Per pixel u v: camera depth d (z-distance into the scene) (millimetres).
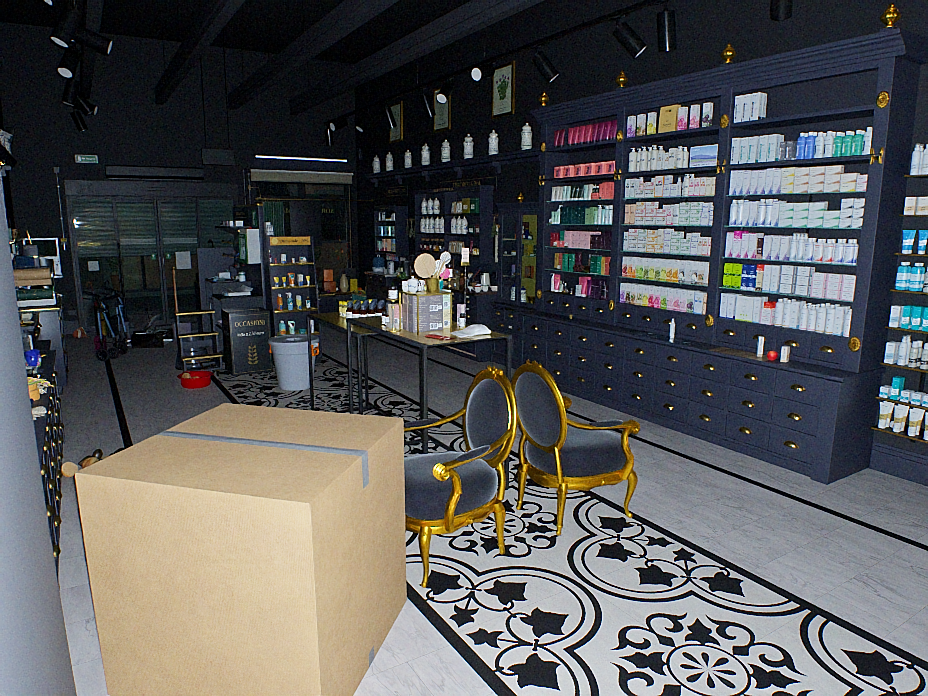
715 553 3406
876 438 4527
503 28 7787
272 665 2108
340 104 11760
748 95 4756
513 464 4680
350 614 2303
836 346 4372
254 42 10261
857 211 4190
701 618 2839
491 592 3053
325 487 2061
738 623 2798
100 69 9661
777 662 2539
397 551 2807
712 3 5290
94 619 2802
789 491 4191
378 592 2588
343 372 7516
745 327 4970
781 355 4580
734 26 5142
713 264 5154
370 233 11870
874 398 4443
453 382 7064
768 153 4673
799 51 4253
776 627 2765
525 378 3617
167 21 9093
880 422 4248
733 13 5136
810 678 2442
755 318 4926
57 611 871
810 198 4707
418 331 4022
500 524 3353
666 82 5242
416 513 3057
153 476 2137
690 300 5443
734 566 3273
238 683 2163
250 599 2074
